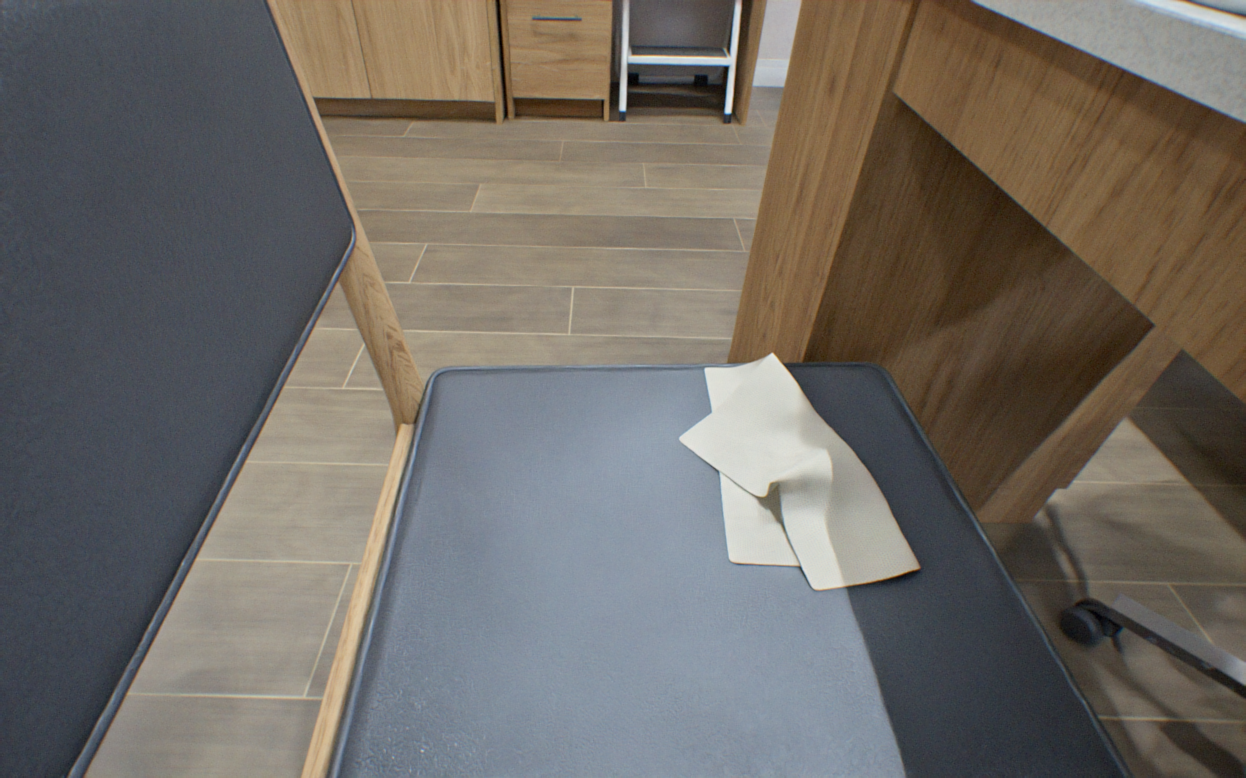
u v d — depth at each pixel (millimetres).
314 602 870
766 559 397
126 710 760
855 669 340
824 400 513
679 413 492
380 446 1094
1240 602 894
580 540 408
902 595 375
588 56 2212
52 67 188
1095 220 333
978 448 880
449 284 1492
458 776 301
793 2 2549
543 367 546
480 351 1300
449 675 337
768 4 2555
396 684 334
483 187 1908
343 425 1131
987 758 309
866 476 427
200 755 724
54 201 185
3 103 172
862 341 760
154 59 234
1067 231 353
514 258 1589
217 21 276
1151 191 300
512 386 520
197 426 237
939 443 875
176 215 240
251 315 282
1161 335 746
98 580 187
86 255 195
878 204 643
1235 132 261
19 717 160
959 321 738
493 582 379
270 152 312
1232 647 843
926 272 695
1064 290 707
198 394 240
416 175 1966
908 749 310
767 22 2598
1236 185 260
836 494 419
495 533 406
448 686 332
